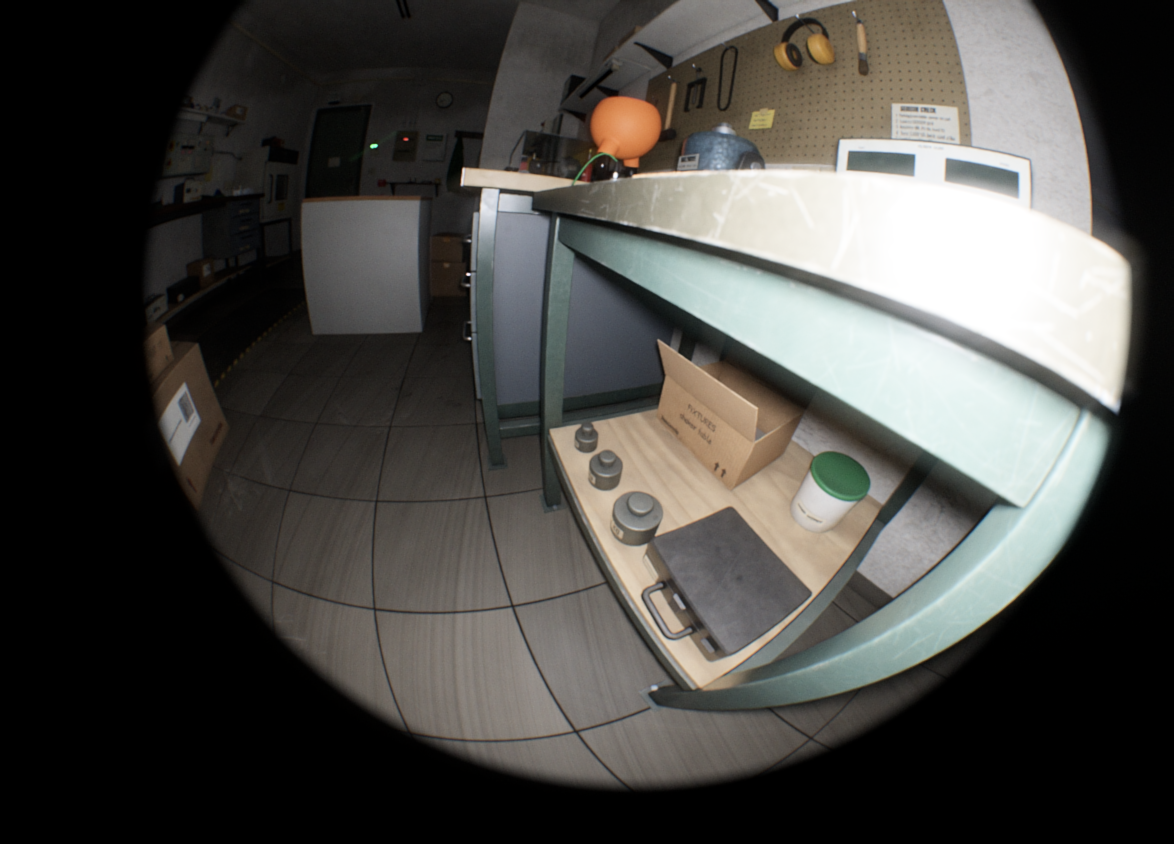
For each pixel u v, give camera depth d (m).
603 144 0.692
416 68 2.551
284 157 1.281
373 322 1.267
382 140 2.700
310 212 0.890
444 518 0.530
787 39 0.544
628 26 1.518
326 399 0.712
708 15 0.737
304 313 1.192
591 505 0.416
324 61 1.467
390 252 1.237
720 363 0.746
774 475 0.516
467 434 0.857
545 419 0.574
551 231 0.495
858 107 0.468
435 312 1.756
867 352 0.091
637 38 0.978
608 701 0.175
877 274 0.061
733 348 0.749
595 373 0.894
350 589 0.202
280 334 0.889
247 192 0.854
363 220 1.100
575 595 0.431
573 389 0.873
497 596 0.378
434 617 0.263
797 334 0.120
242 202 0.779
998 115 0.186
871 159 0.261
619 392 0.966
